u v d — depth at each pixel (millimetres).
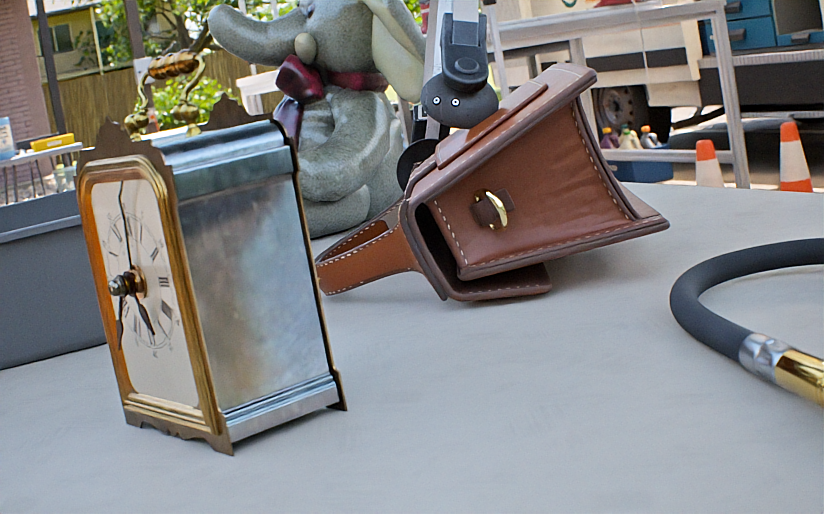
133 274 395
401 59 838
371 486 330
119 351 424
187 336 376
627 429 338
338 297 619
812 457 288
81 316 591
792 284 470
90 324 594
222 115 422
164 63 401
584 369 408
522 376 413
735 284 489
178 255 369
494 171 529
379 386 433
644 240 625
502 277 556
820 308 425
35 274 578
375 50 850
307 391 399
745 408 335
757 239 573
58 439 433
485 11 7914
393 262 562
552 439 342
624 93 7046
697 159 3661
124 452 402
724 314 444
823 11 3658
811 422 312
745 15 5860
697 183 3673
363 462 352
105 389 502
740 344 365
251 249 386
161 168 366
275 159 389
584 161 524
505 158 527
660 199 756
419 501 312
